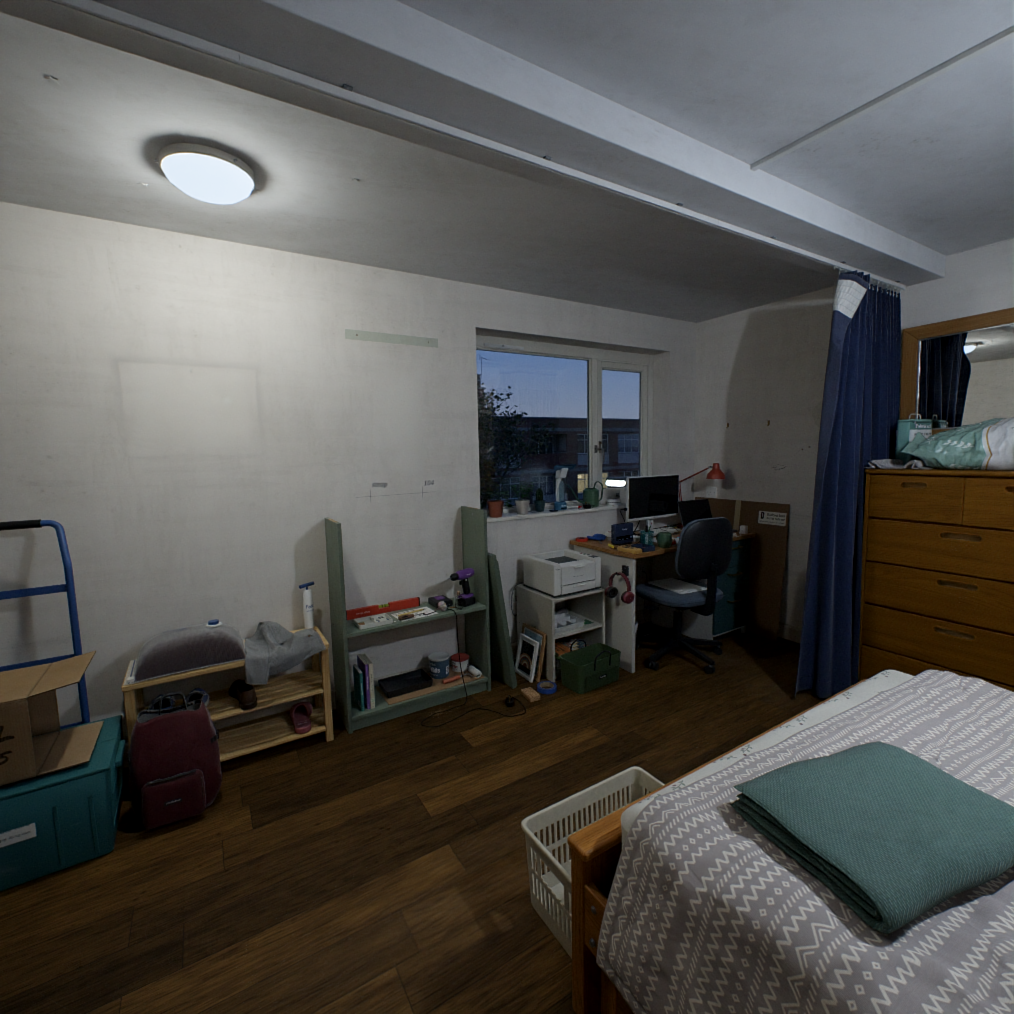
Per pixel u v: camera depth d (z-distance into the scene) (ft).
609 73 4.292
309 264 8.090
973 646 7.466
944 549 7.677
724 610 11.364
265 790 6.713
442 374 9.441
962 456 7.518
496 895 5.055
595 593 10.348
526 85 4.148
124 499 7.069
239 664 7.066
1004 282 8.093
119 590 7.119
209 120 4.785
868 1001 2.294
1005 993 2.265
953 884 2.704
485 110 4.193
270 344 7.884
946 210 6.974
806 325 10.730
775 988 2.573
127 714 6.439
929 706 4.790
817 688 8.725
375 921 4.802
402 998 4.120
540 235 7.509
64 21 3.257
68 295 6.595
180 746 6.178
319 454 8.395
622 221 7.102
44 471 6.604
